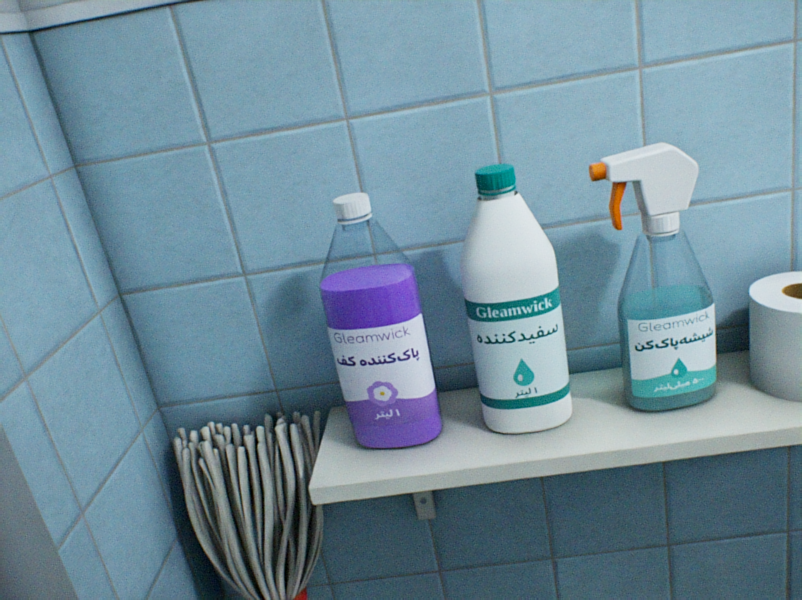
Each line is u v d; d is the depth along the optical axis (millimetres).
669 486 906
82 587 682
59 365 699
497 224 680
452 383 862
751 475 897
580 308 822
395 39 721
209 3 714
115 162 775
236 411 885
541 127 749
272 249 806
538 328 704
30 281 673
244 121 755
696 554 944
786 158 753
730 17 705
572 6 705
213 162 772
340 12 713
